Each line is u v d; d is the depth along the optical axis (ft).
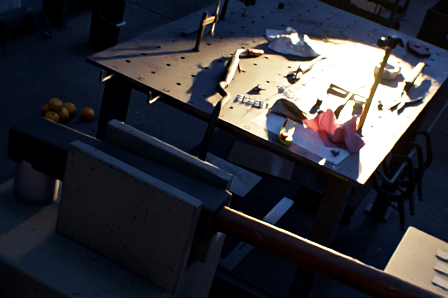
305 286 8.519
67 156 4.444
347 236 11.916
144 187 4.274
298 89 9.100
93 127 12.892
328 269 4.125
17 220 4.712
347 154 7.970
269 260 9.530
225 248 9.522
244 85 8.829
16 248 4.492
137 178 4.276
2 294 4.504
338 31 11.233
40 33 15.566
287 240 4.214
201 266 4.974
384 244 11.976
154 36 9.422
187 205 4.187
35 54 14.703
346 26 11.513
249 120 8.101
